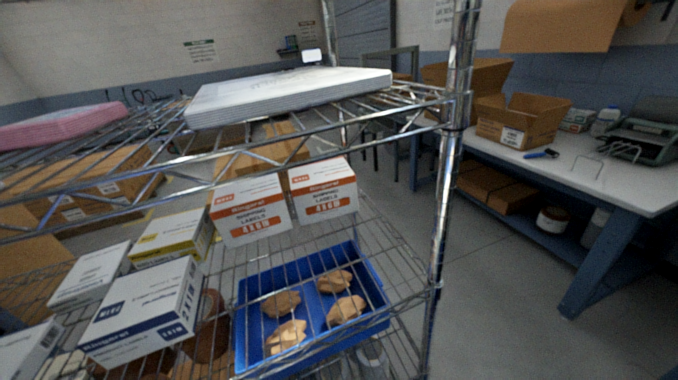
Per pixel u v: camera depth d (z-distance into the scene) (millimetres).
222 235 553
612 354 1101
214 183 209
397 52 2467
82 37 4514
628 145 1044
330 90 300
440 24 2393
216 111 256
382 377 746
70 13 4330
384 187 2557
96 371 567
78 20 4401
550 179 1121
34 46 4356
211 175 3383
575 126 1370
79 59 4629
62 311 467
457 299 1413
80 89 4822
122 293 409
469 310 1350
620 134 1082
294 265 834
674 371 863
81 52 4597
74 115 318
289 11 5454
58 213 2333
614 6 1109
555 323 1240
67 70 4639
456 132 281
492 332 1240
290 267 832
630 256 1358
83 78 4766
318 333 711
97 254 561
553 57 1591
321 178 592
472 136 1527
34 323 1593
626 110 1340
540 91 1719
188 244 515
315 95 294
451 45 245
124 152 2823
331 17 562
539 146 1295
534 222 1671
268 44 5596
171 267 448
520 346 1172
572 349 1136
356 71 364
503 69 1506
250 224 566
